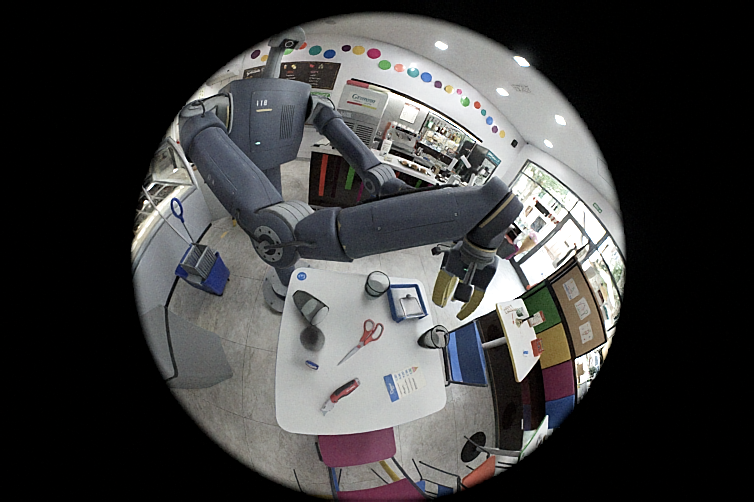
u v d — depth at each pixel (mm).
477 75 985
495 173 3317
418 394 372
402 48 946
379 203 184
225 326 723
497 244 180
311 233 179
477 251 200
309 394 290
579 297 582
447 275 273
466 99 1780
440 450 524
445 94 1784
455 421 746
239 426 289
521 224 2803
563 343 600
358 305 529
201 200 824
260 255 192
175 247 554
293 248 187
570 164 1076
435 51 790
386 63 1279
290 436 428
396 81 1637
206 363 346
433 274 1847
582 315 494
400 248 202
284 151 373
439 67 1247
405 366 432
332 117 381
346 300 526
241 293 941
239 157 147
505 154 2751
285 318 408
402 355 455
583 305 511
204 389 311
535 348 606
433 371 439
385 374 398
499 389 894
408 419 305
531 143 2018
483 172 1378
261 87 138
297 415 233
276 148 336
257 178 170
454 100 1867
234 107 130
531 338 699
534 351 603
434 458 461
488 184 146
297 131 366
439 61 1072
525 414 457
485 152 2450
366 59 1184
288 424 202
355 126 978
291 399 260
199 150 93
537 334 958
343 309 501
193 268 497
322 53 911
